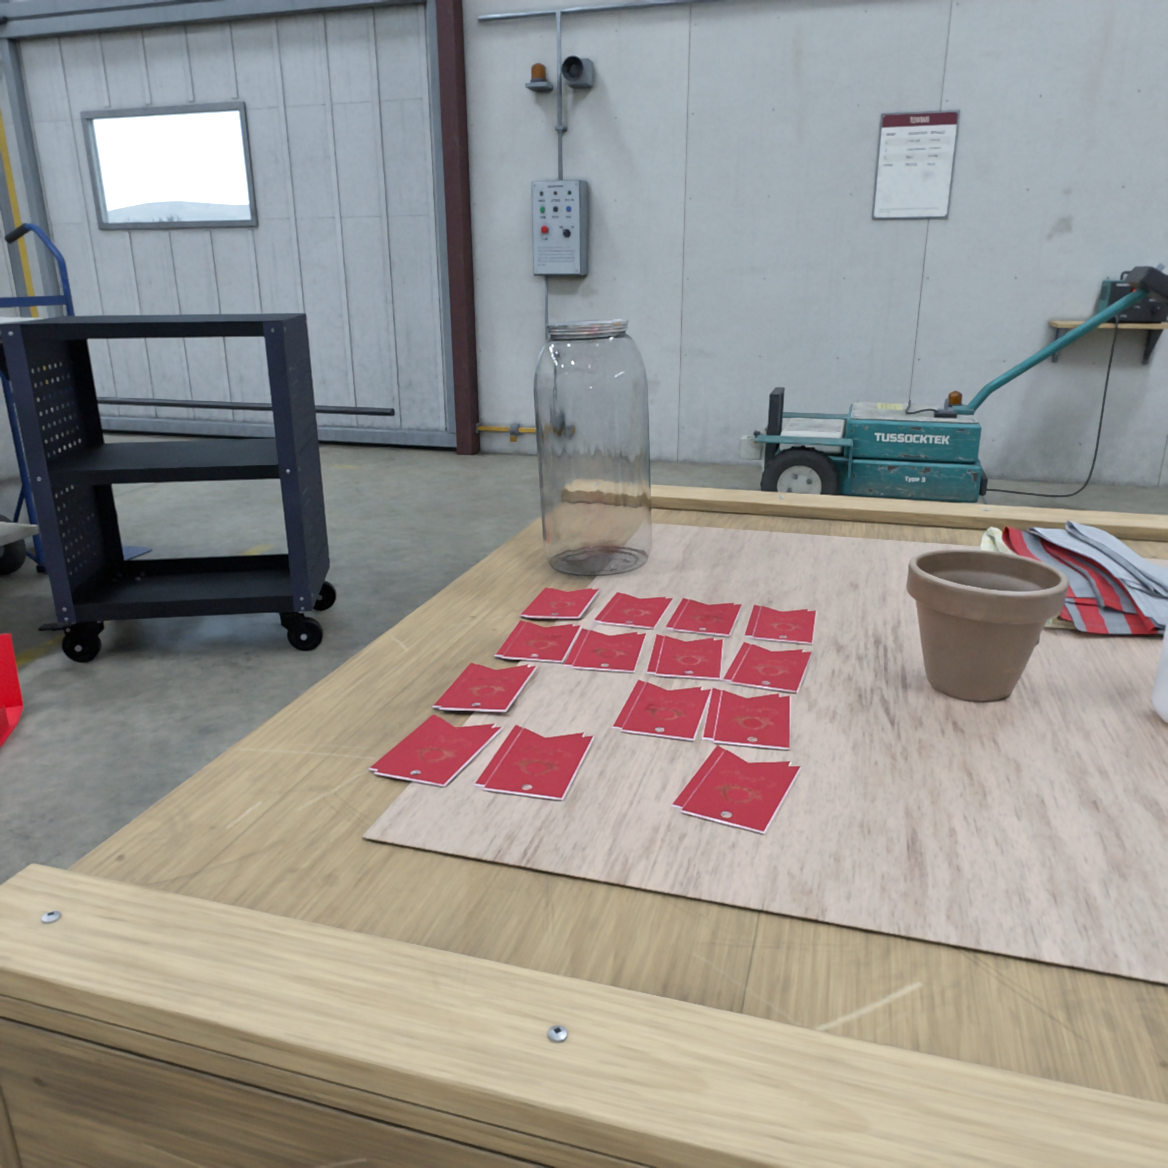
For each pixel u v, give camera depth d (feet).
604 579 3.348
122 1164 1.499
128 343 20.430
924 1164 1.107
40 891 1.604
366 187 17.801
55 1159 1.550
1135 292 12.366
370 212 17.931
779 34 14.960
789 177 15.556
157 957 1.448
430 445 18.796
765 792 1.972
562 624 2.928
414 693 2.480
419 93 16.973
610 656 2.665
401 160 17.447
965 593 2.242
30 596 10.561
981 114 14.507
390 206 17.780
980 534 3.913
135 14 17.793
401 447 19.152
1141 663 2.617
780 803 1.933
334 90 17.405
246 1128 1.378
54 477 8.111
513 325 17.702
